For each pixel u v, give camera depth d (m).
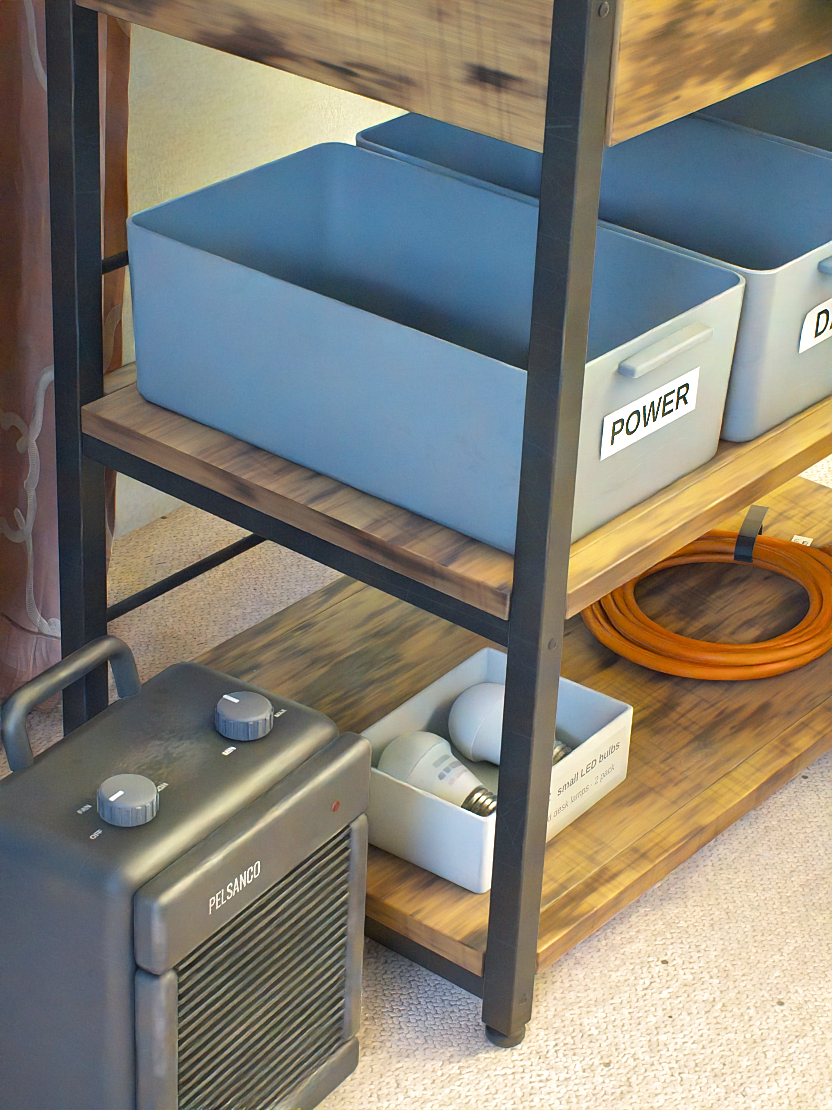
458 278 1.486
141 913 1.144
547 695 1.294
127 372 1.471
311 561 1.852
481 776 1.521
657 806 1.507
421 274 1.502
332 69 1.228
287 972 1.264
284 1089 1.298
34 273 1.533
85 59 1.344
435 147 1.585
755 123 1.763
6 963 1.206
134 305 1.411
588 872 1.448
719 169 1.571
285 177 1.488
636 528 1.337
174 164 1.799
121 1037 1.186
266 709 1.241
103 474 1.468
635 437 1.319
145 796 1.173
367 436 1.334
